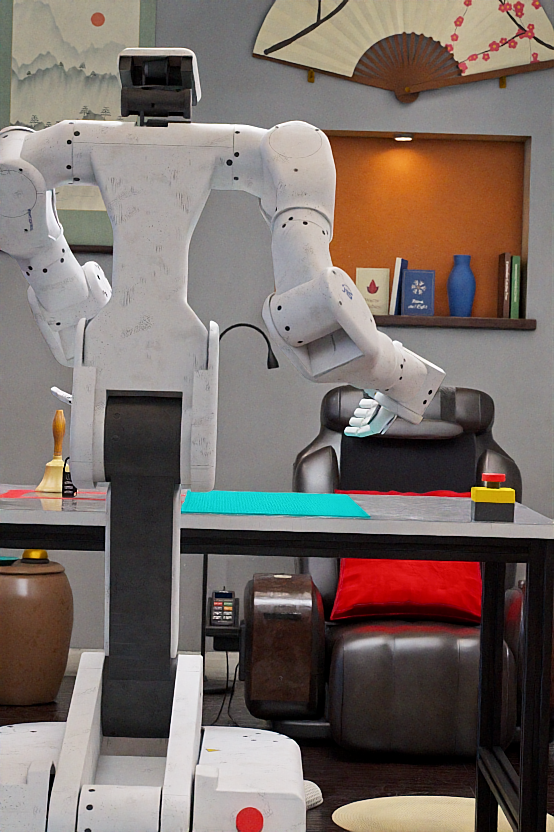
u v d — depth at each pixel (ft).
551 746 17.282
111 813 8.909
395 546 10.959
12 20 20.469
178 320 9.967
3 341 20.544
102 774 9.971
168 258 9.998
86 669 10.172
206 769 9.148
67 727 9.585
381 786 15.357
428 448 18.570
